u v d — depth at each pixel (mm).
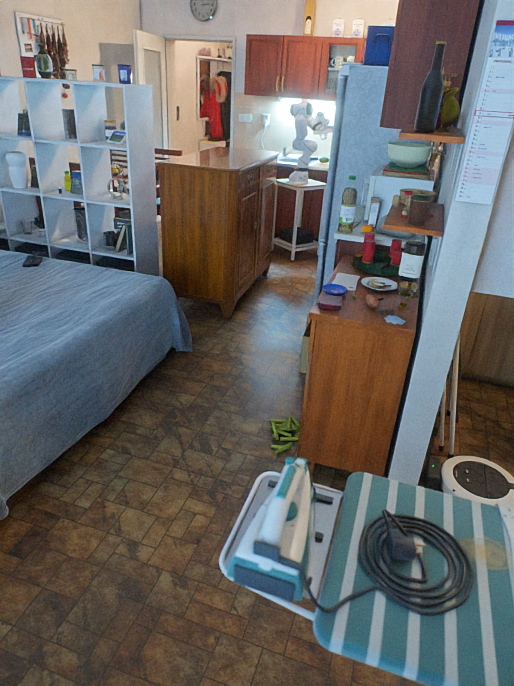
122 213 4373
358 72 2942
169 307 2945
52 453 2082
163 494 2096
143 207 3487
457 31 2048
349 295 2076
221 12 5254
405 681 1482
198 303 3904
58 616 1603
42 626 1571
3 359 2011
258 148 5729
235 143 5789
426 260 2633
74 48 4647
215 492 2121
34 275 2851
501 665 659
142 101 3226
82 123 3261
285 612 1656
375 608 722
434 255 1947
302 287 4333
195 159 3450
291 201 5303
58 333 2234
